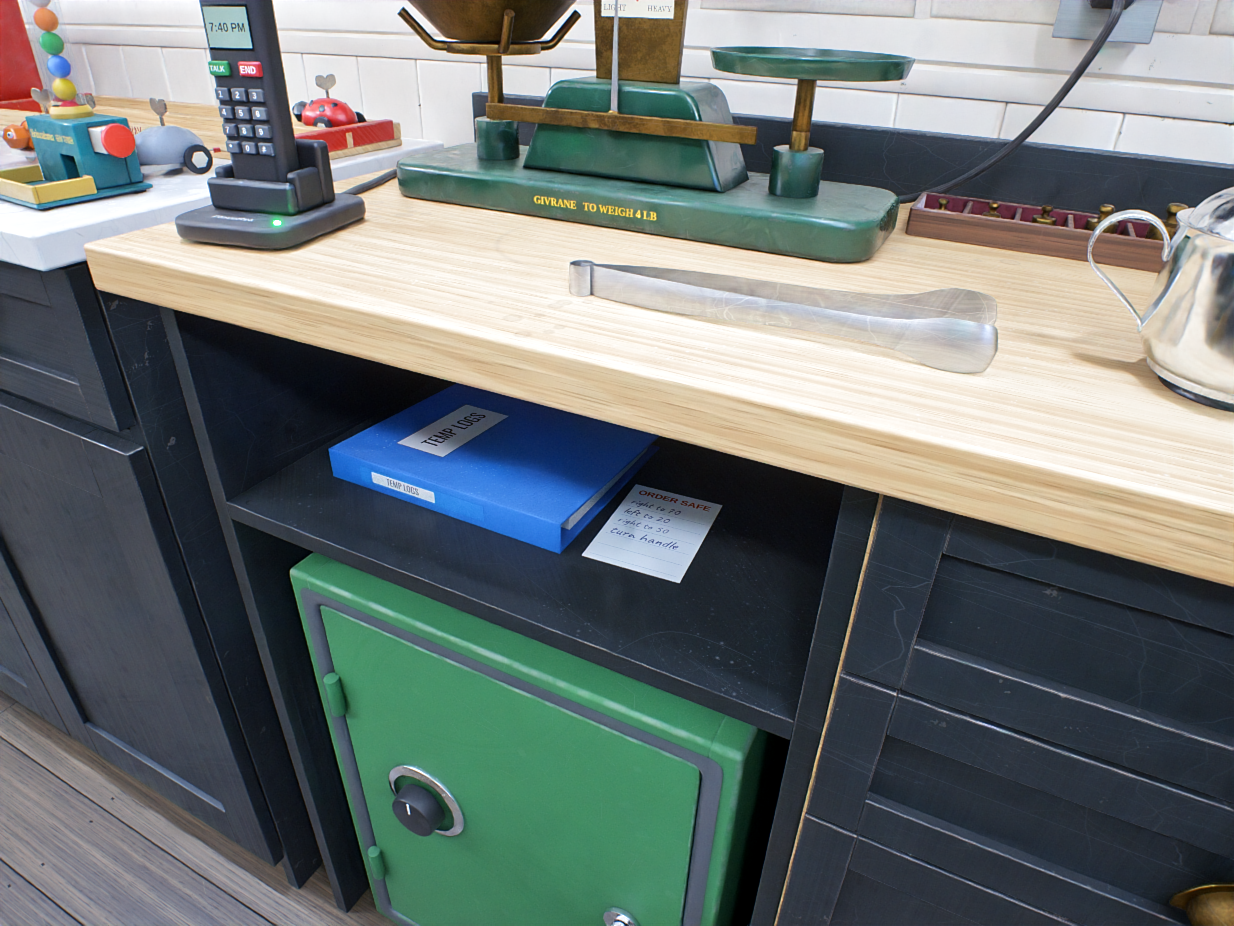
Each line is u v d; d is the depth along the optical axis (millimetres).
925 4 668
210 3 496
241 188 544
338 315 455
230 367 664
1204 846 382
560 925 824
